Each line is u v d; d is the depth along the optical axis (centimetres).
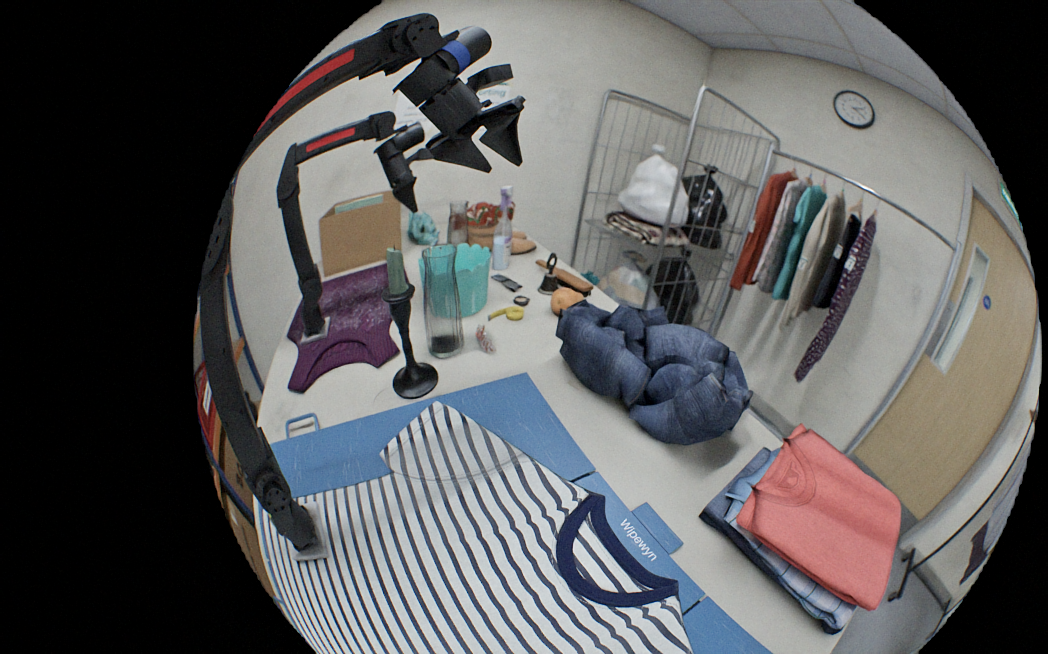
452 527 28.7
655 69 130.4
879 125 77.0
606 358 49.3
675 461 46.6
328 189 73.7
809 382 163.1
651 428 48.2
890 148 79.1
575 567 28.9
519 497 34.9
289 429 27.7
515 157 30.8
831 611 20.0
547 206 160.1
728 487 40.3
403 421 38.9
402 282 36.2
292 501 15.3
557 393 53.6
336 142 27.2
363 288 64.7
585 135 143.2
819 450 40.8
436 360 52.8
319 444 28.8
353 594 15.0
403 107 75.4
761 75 118.2
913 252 92.1
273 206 49.9
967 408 75.1
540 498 35.6
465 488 33.6
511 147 29.3
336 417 34.9
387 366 47.8
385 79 57.0
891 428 123.9
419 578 21.7
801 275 108.4
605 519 35.3
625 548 32.3
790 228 119.4
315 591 11.0
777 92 117.3
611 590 27.5
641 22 98.6
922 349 97.8
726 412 42.4
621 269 172.7
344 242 68.0
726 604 27.5
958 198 53.0
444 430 39.7
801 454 40.2
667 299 195.1
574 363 55.8
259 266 57.4
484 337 57.6
